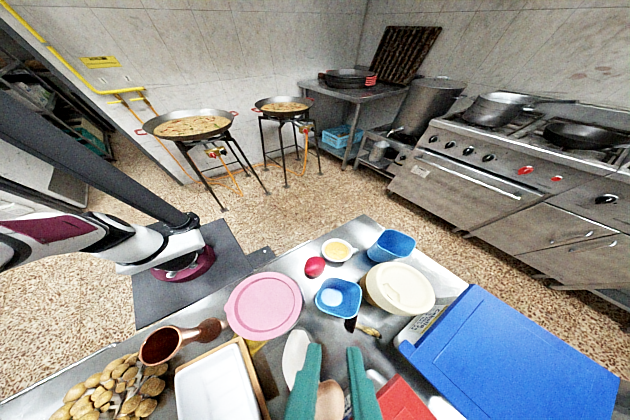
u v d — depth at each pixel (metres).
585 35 0.866
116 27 0.909
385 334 0.289
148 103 1.173
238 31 1.156
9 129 0.181
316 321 0.302
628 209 0.693
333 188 1.808
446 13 1.149
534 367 0.190
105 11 0.859
